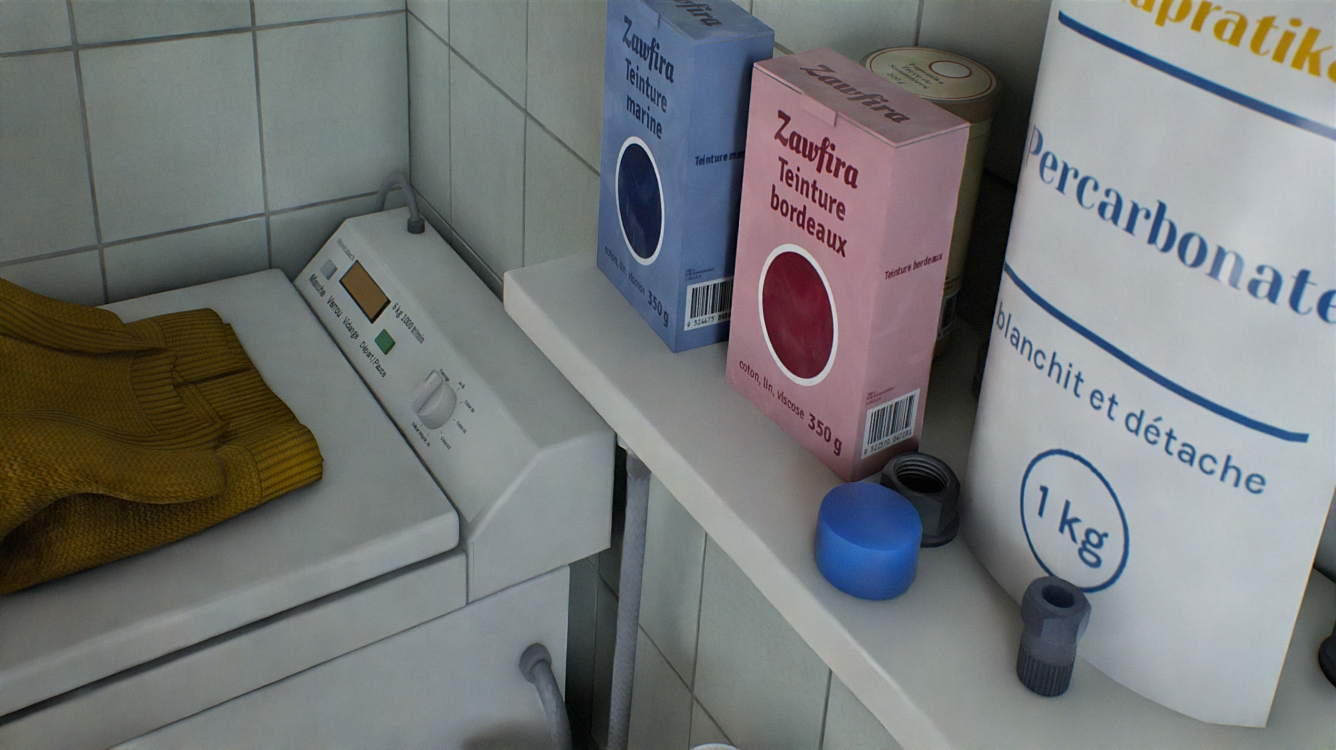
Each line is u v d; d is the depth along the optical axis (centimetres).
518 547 108.4
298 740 102.8
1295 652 56.5
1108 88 51.2
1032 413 55.0
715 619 104.7
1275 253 46.8
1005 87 70.9
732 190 68.4
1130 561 52.5
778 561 58.0
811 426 64.1
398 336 121.2
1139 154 50.2
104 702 92.4
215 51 124.9
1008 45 70.3
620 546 116.0
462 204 131.1
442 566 104.6
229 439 106.8
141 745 95.2
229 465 102.2
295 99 130.6
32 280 123.3
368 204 139.0
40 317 108.9
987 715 51.9
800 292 62.8
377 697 105.7
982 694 52.7
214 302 125.4
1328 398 47.3
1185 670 52.3
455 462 109.9
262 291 127.7
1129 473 51.7
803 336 63.2
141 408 109.0
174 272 130.2
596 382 68.9
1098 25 51.5
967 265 75.3
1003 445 56.8
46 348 107.3
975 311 75.4
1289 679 55.1
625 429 67.2
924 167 57.8
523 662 112.6
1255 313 47.5
